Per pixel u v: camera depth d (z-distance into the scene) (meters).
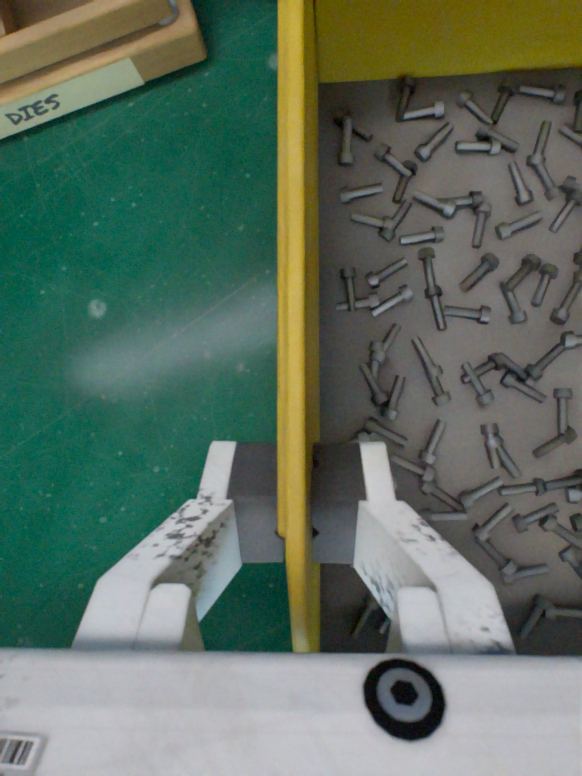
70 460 0.155
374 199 0.131
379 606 0.123
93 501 0.153
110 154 0.160
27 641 0.153
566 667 0.053
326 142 0.133
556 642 0.121
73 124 0.162
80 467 0.154
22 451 0.156
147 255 0.157
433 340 0.128
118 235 0.158
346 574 0.126
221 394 0.152
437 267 0.129
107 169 0.160
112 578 0.071
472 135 0.130
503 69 0.129
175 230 0.156
